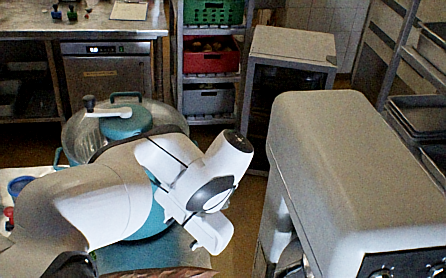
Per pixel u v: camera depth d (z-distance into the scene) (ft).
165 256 4.001
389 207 2.888
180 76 9.287
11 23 8.159
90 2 9.282
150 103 4.335
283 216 4.254
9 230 4.109
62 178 1.653
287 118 3.761
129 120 3.749
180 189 2.538
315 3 11.459
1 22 8.162
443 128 7.301
